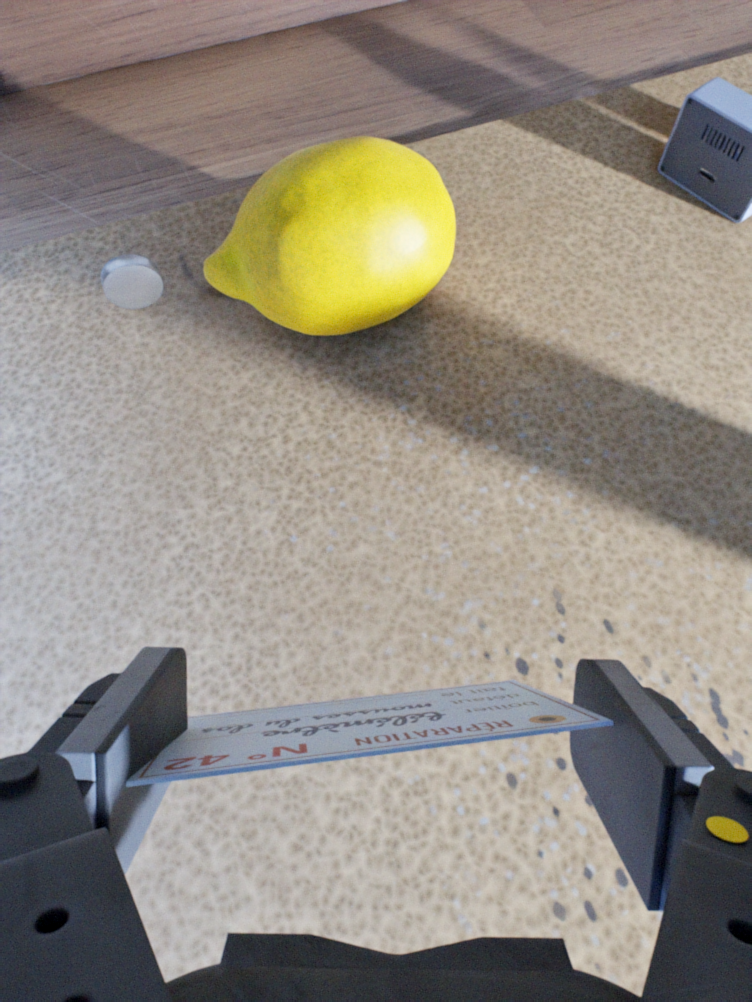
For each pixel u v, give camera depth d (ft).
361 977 0.180
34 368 0.942
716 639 0.746
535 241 1.034
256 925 0.632
